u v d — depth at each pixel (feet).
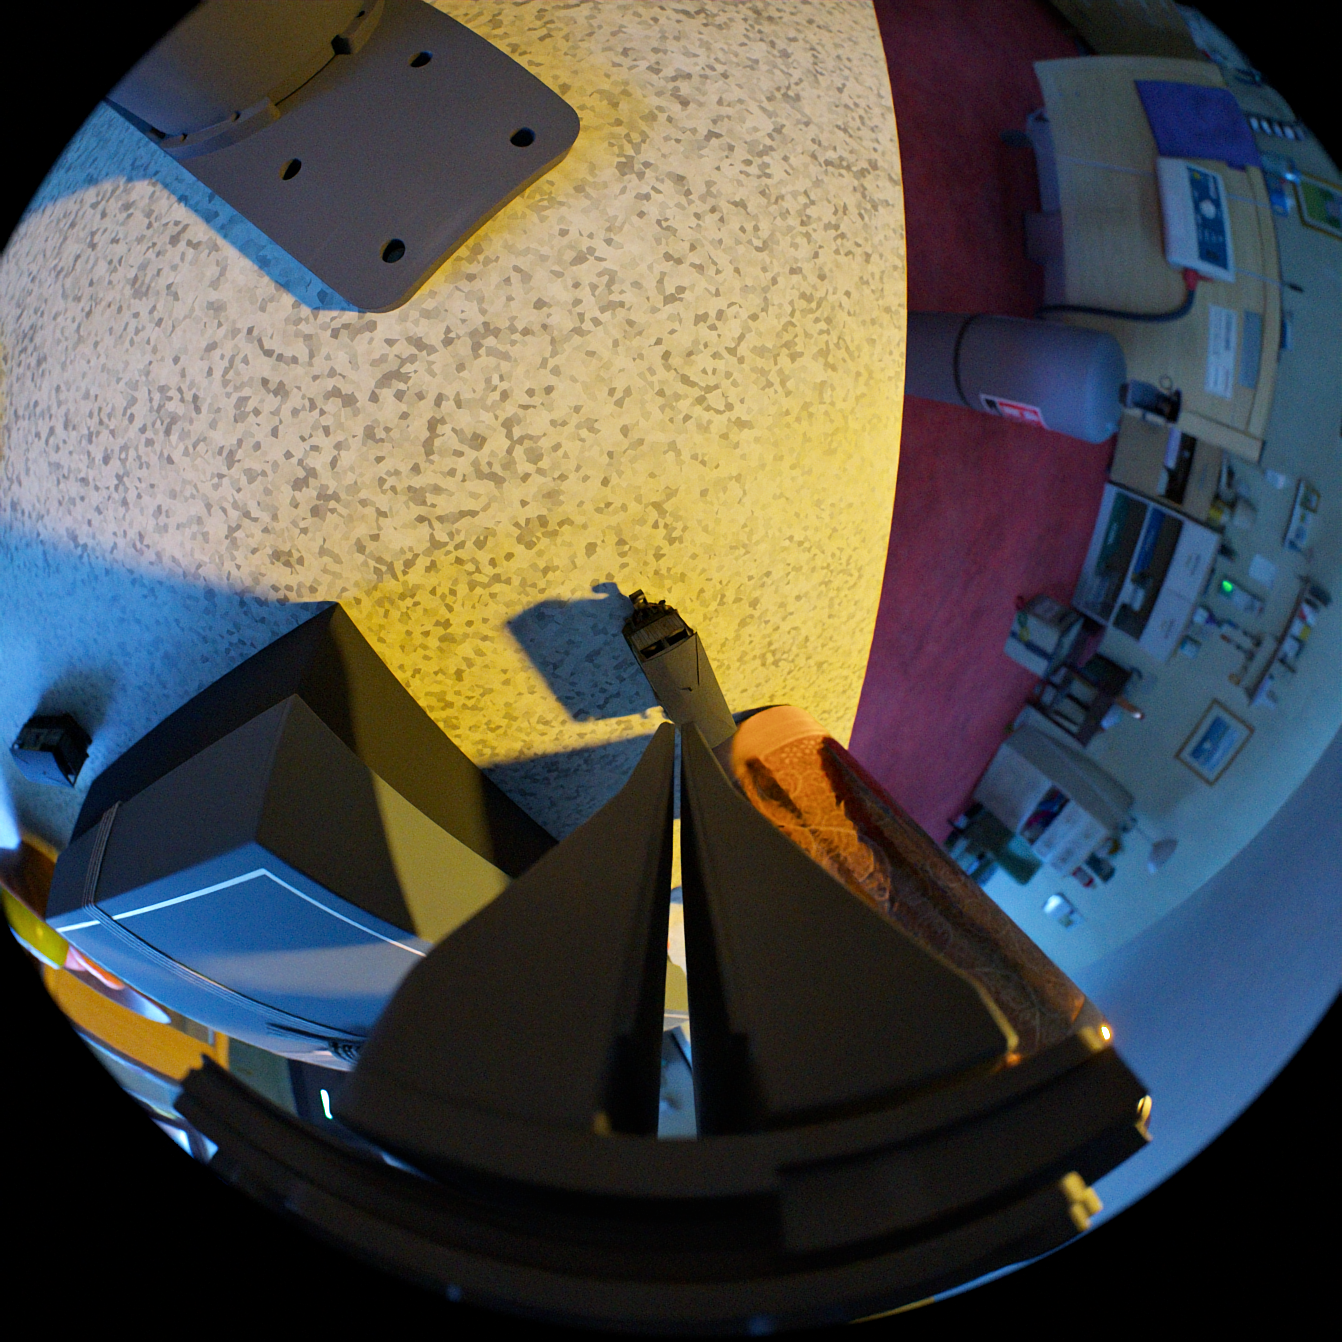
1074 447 5.565
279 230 0.175
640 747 0.599
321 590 0.340
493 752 0.501
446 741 0.449
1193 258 1.261
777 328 0.422
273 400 0.256
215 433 0.236
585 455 0.403
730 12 0.216
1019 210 3.210
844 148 0.343
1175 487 5.942
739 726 0.645
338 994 0.202
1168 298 1.748
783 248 0.382
